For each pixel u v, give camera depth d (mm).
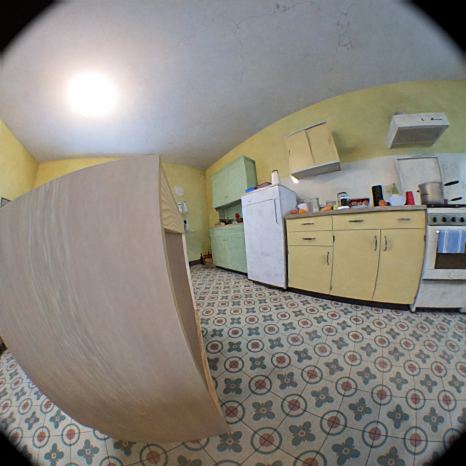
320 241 1016
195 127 1608
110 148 1422
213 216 3191
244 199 1603
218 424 175
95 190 97
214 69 676
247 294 1450
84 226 95
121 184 109
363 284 748
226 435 181
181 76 693
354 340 508
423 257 353
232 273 2263
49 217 70
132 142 1525
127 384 106
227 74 756
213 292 1577
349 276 841
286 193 1381
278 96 1059
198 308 1222
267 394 366
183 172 2807
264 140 1817
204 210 3253
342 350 482
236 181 2054
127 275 117
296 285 1234
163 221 147
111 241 109
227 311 1147
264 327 874
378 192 662
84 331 90
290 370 476
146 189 120
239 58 555
